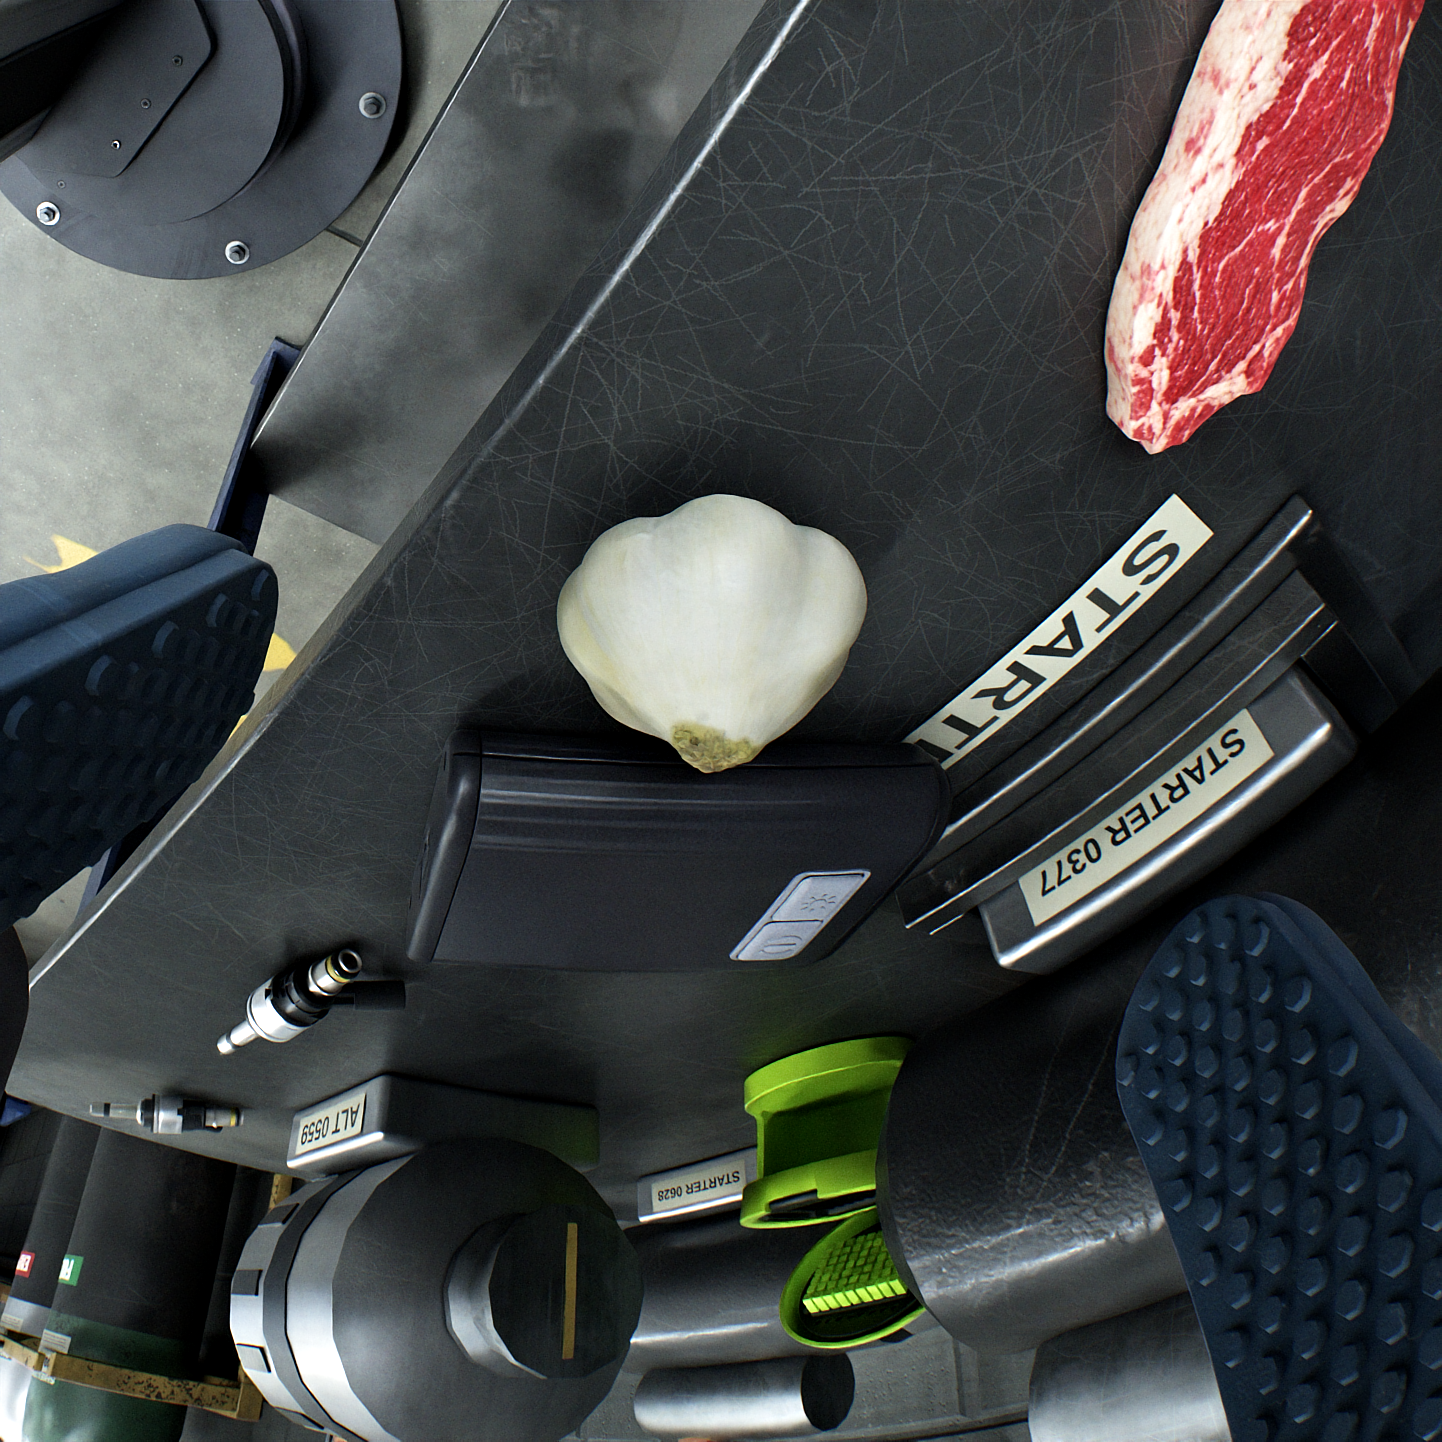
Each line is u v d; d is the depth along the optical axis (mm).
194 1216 1054
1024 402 119
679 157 116
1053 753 149
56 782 57
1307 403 105
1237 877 113
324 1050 295
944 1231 118
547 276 752
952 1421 235
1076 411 117
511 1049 275
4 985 117
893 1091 162
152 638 65
